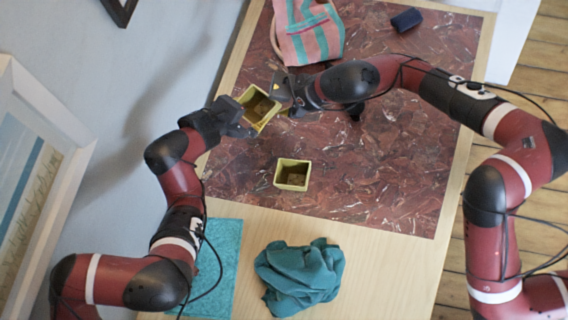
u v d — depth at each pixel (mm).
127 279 1246
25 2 1161
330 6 2106
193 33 1956
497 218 1249
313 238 1984
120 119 1643
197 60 2041
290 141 2094
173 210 1541
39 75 1263
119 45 1542
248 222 2022
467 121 1409
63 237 1503
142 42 1653
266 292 1938
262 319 1919
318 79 1538
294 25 2174
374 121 2087
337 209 2005
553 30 2985
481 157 2820
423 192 1994
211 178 2080
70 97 1392
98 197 1627
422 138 2051
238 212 2036
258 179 2063
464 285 2648
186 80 1996
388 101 2104
